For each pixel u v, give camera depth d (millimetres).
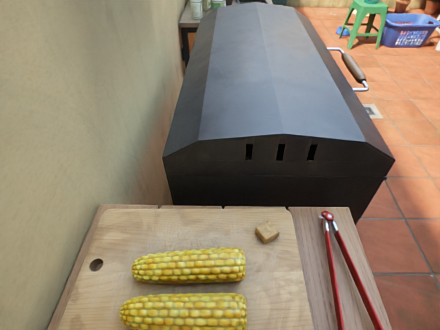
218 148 477
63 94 424
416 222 1413
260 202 586
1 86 308
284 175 524
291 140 461
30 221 355
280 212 495
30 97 353
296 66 644
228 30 831
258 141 464
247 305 382
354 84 2454
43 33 376
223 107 528
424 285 1183
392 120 2060
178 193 569
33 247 361
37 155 368
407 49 3024
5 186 315
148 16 851
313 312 391
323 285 418
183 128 525
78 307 381
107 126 579
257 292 395
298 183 540
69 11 436
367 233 1371
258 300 387
